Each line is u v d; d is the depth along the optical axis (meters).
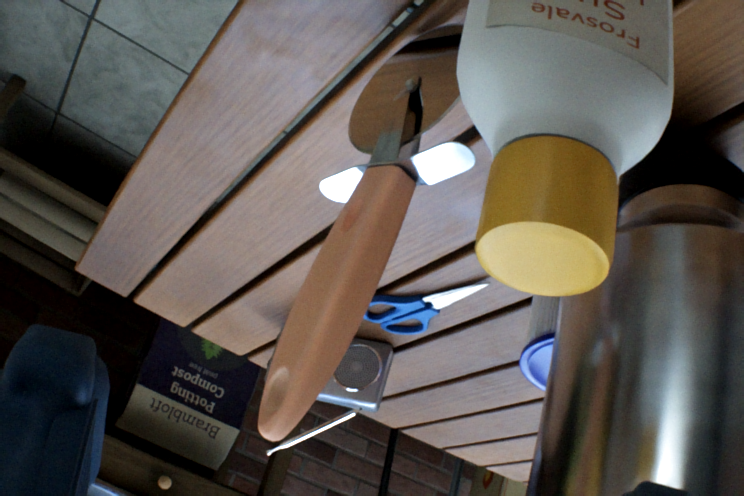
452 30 0.312
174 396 1.883
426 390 0.729
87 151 1.968
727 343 0.226
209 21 1.399
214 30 1.418
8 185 1.722
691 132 0.339
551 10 0.183
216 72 0.395
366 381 0.630
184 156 0.479
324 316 0.247
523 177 0.160
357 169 0.288
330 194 0.307
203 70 0.397
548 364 0.411
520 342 0.576
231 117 0.428
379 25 0.334
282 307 0.646
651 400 0.225
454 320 0.575
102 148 1.932
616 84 0.172
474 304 0.543
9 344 1.982
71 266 2.017
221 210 0.529
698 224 0.255
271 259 0.572
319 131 0.417
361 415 2.557
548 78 0.172
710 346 0.227
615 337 0.248
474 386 0.683
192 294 0.682
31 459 0.096
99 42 1.539
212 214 0.547
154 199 0.542
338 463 2.445
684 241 0.252
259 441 2.319
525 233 0.156
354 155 0.427
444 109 0.281
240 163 0.468
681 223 0.258
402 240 0.493
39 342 0.111
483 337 0.587
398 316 0.587
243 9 0.348
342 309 0.249
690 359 0.226
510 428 0.761
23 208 1.876
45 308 2.081
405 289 0.552
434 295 0.540
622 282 0.259
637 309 0.248
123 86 1.661
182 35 1.455
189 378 1.921
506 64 0.177
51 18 1.503
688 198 0.287
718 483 0.201
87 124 1.850
